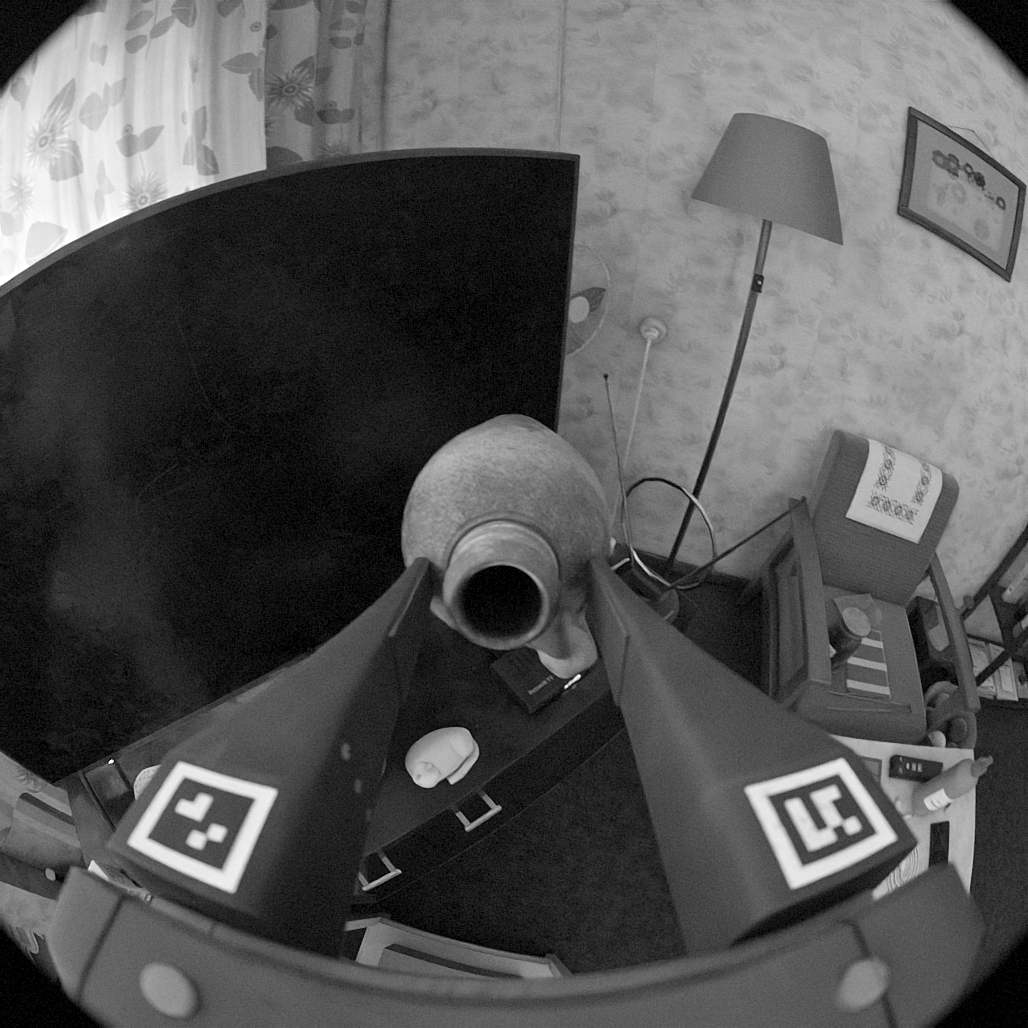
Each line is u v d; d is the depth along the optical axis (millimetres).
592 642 165
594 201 1007
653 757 74
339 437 423
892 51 343
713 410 1273
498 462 150
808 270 900
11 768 282
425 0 656
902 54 330
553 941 768
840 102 550
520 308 477
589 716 652
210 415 319
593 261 1123
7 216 185
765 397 1178
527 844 986
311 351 354
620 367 1303
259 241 267
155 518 322
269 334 319
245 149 532
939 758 614
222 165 529
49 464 221
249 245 263
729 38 555
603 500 171
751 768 51
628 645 98
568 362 1354
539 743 557
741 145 574
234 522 388
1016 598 986
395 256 352
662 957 705
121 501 289
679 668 80
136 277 213
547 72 783
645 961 702
